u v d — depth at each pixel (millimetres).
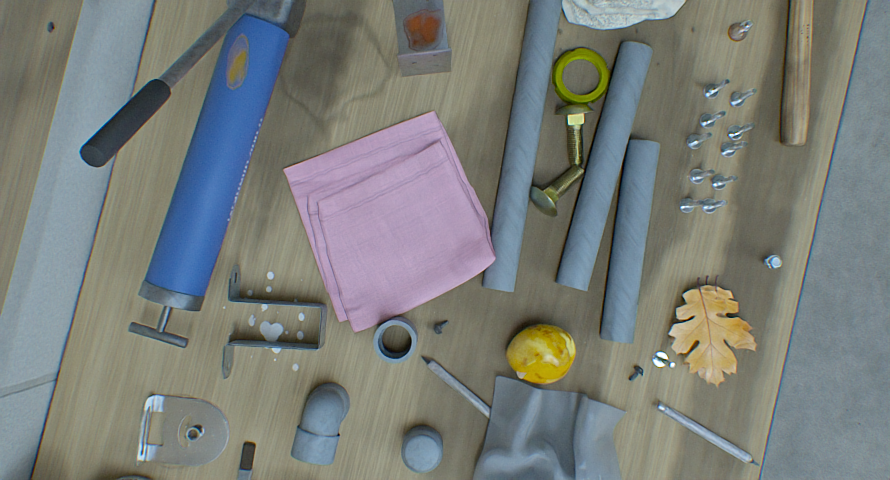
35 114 650
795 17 844
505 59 863
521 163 828
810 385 1745
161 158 859
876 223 1757
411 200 848
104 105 814
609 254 855
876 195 1760
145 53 863
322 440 785
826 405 1743
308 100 860
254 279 854
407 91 861
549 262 855
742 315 852
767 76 862
